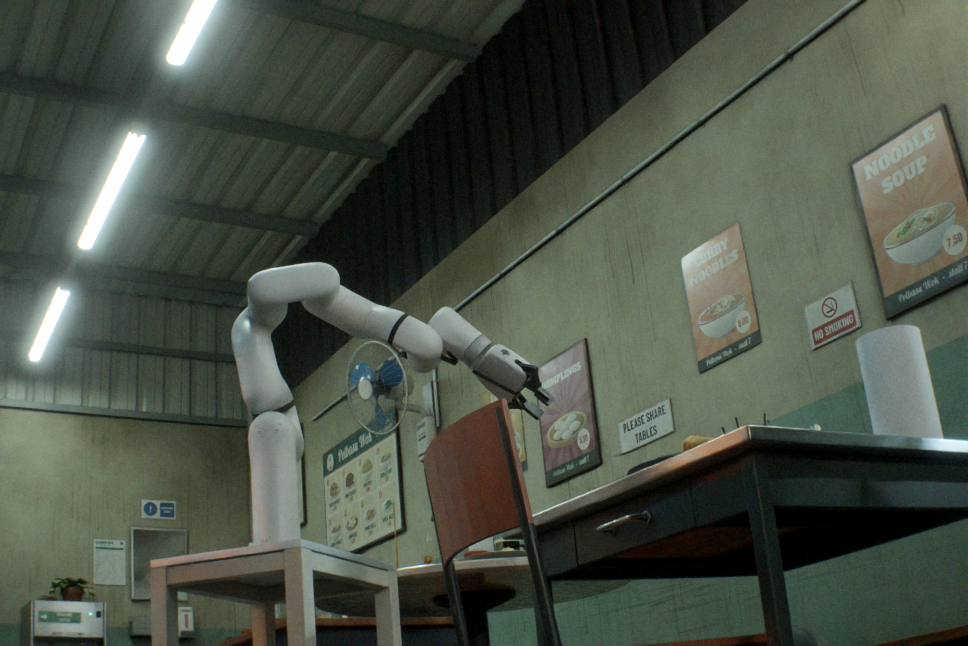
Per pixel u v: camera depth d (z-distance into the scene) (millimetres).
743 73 3634
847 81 3216
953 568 2698
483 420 1695
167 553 7082
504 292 4845
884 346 1972
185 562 2028
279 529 2159
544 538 2128
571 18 4727
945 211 2841
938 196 2867
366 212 6406
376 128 5987
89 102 5318
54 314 6151
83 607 6314
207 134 5872
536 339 4576
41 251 6936
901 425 1916
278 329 7549
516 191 4970
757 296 3470
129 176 6234
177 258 7303
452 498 1781
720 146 3702
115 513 7020
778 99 3474
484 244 5049
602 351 4166
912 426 1908
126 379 7433
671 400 3782
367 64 5421
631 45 4287
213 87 5515
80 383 7253
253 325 2353
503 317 4828
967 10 2836
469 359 2380
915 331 1986
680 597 3614
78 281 7462
